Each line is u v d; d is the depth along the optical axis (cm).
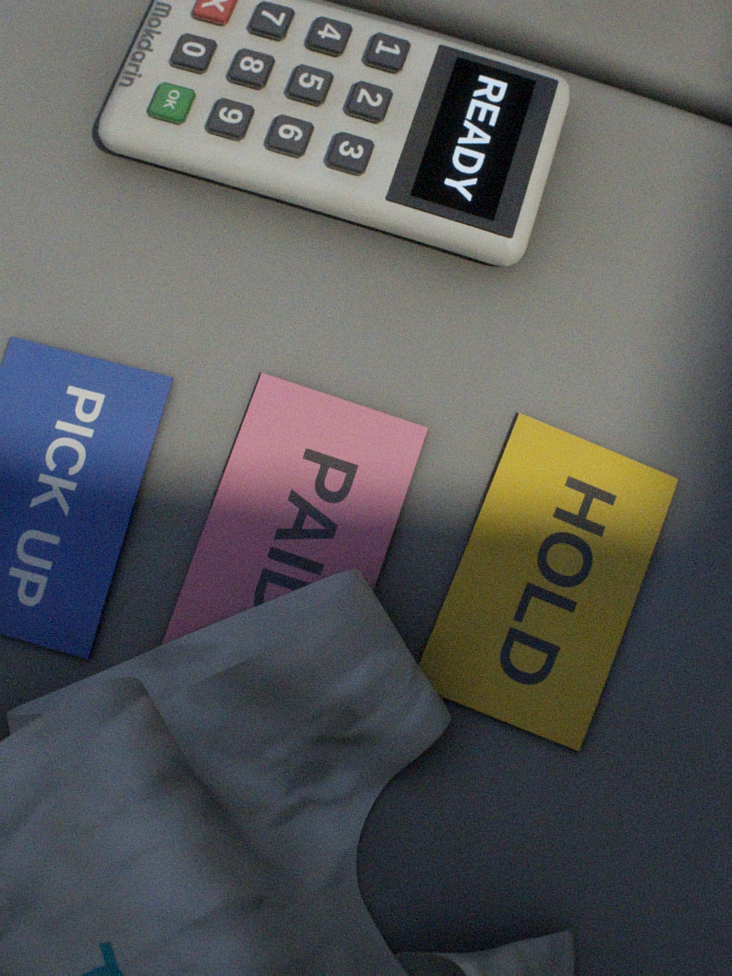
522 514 37.2
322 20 38.4
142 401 37.5
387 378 38.2
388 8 42.3
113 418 37.3
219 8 38.4
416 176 37.7
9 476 36.7
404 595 36.7
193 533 36.8
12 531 36.3
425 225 37.7
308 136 37.5
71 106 40.0
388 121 38.2
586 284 39.3
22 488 36.7
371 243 39.3
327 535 36.8
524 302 39.1
